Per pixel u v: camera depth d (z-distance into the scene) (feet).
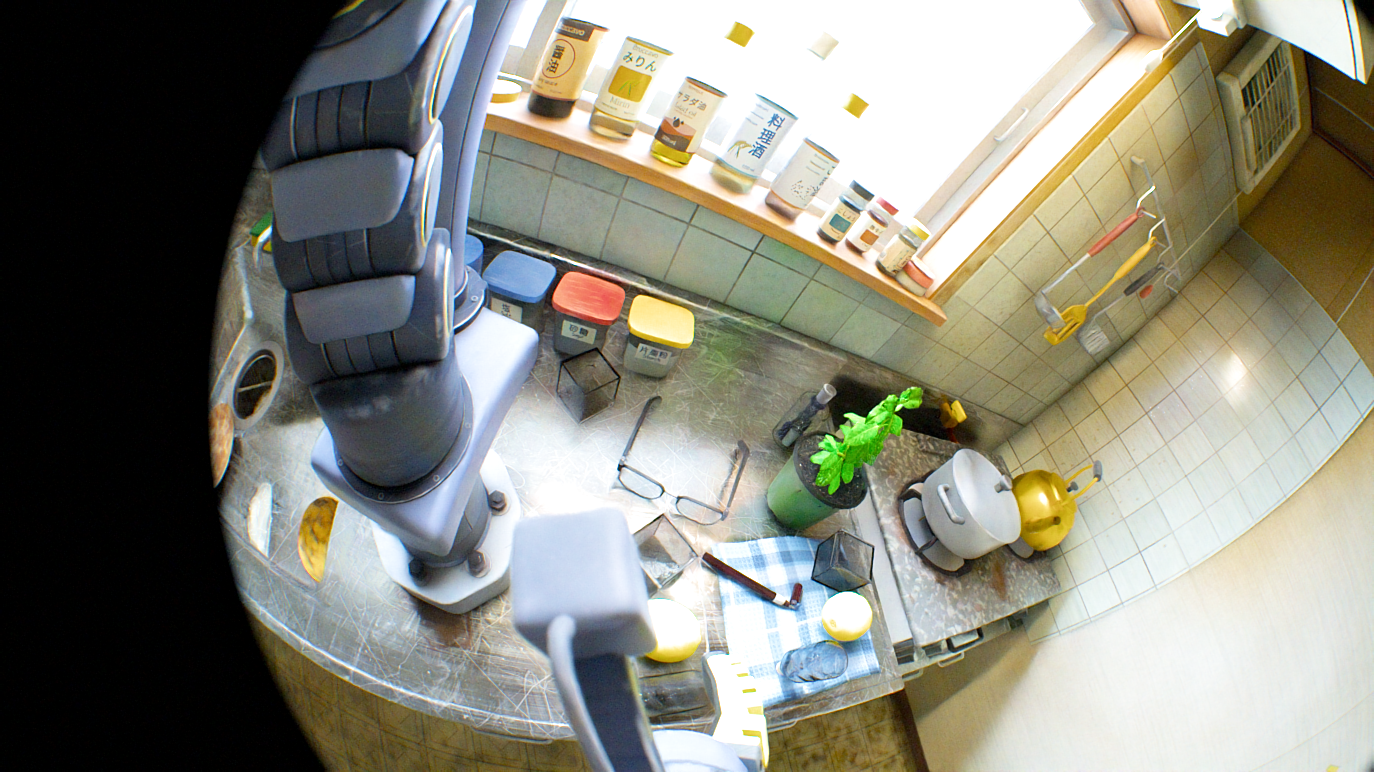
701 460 1.568
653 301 1.566
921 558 1.977
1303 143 1.272
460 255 0.526
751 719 0.371
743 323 1.857
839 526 1.819
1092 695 2.296
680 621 0.937
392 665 0.327
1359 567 0.782
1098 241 1.875
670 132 1.132
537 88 0.789
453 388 0.434
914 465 2.526
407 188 0.170
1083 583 2.759
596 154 1.029
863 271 1.771
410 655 0.400
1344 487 1.100
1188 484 2.268
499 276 1.057
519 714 0.554
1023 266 2.078
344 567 0.336
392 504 0.325
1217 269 2.269
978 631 2.472
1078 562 2.860
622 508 1.209
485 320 0.653
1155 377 2.686
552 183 1.106
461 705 0.438
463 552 0.614
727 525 1.452
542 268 1.230
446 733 0.984
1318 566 1.138
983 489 1.931
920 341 2.388
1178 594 2.078
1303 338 1.563
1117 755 1.832
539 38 0.777
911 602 1.738
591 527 0.185
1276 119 1.096
